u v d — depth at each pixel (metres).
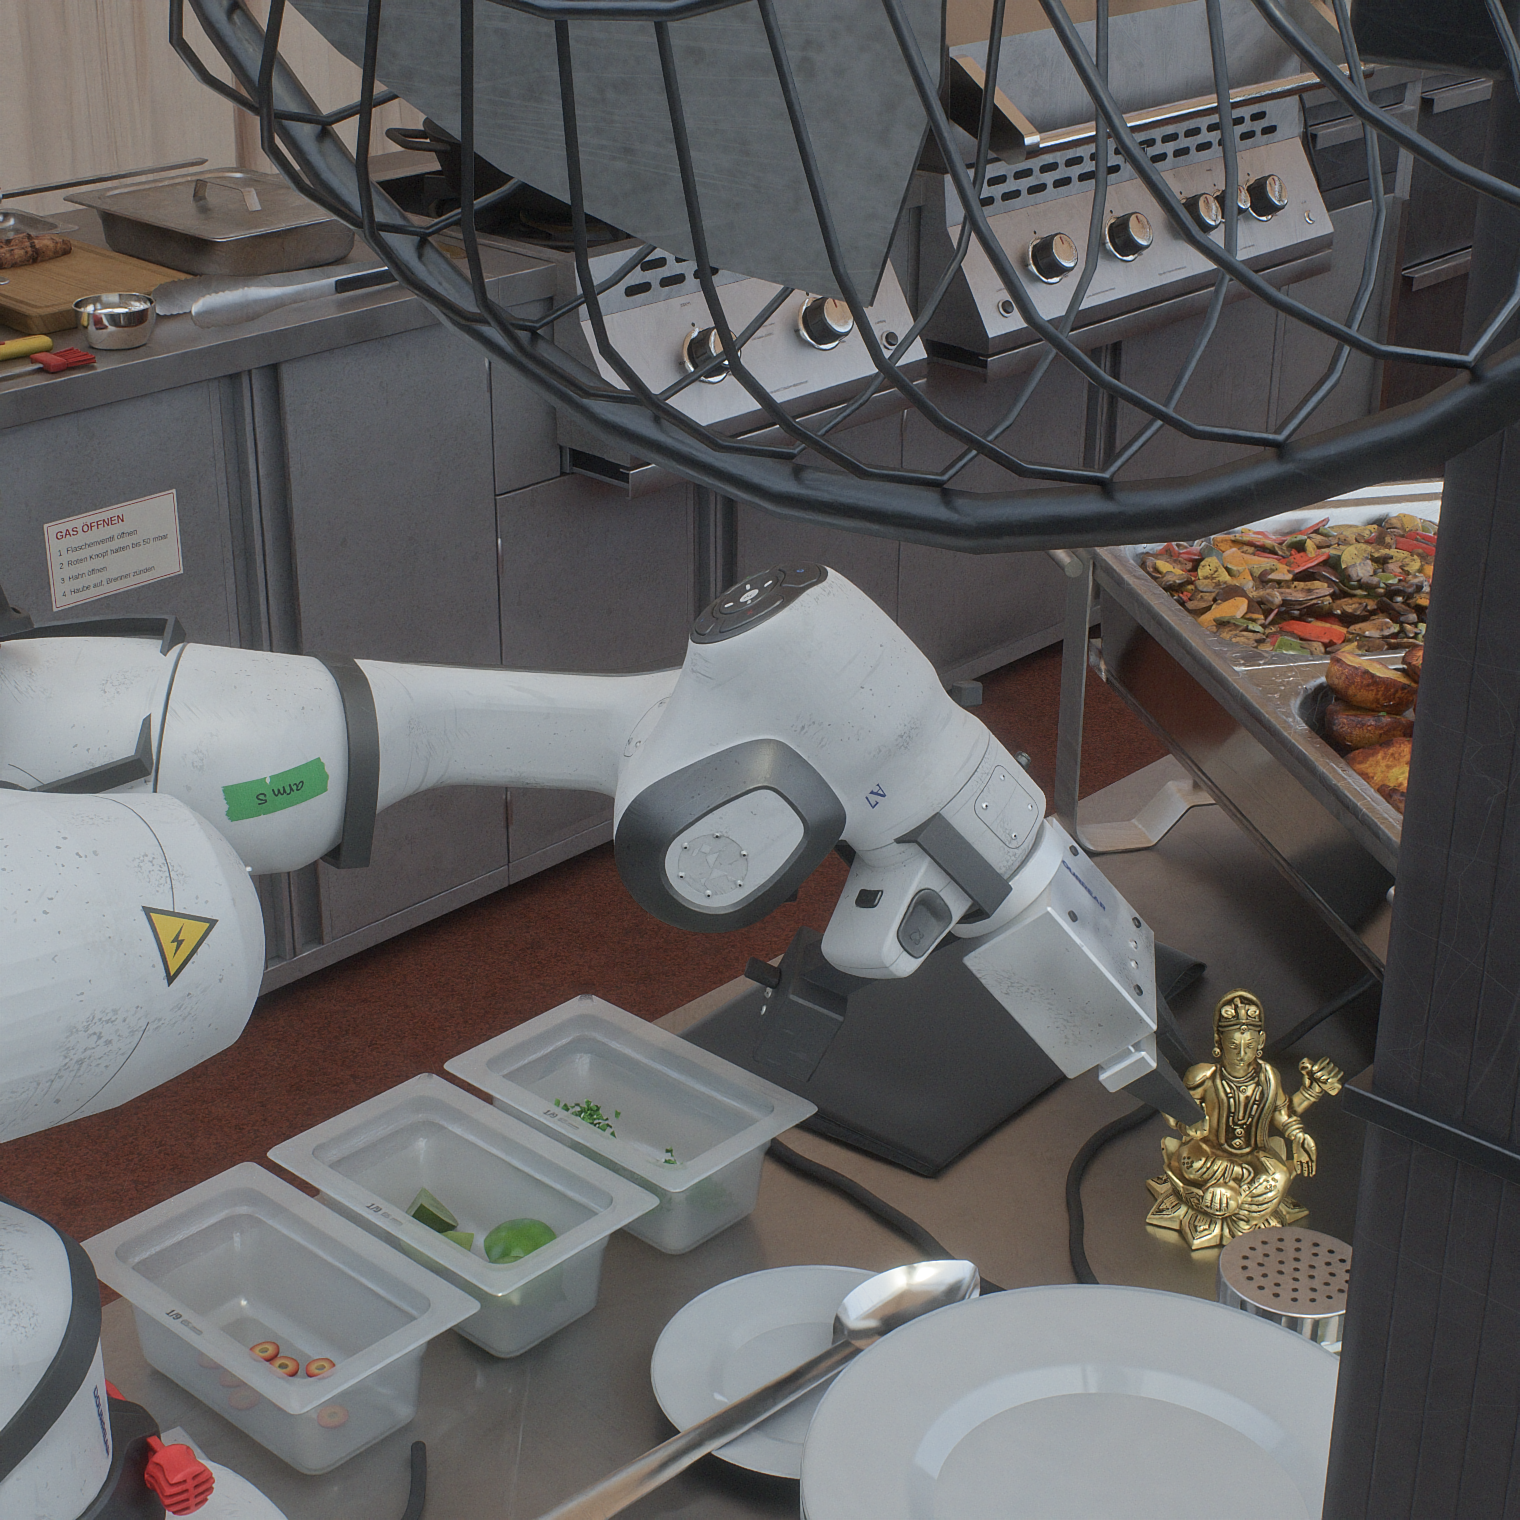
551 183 0.368
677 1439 1.182
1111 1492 1.028
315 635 3.142
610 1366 1.257
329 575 3.131
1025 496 0.316
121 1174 2.971
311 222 3.141
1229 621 1.558
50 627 1.264
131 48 3.651
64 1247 0.930
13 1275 0.896
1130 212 3.998
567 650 3.474
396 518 3.184
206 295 2.920
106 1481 0.943
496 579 3.339
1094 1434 1.060
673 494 3.541
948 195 3.706
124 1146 3.024
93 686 1.207
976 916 1.255
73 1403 0.911
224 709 1.209
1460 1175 0.628
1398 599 1.616
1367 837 1.318
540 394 0.370
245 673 1.226
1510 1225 0.622
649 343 3.301
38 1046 0.843
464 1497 1.171
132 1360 1.259
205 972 0.876
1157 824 1.782
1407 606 1.621
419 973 3.401
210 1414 1.223
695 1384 1.226
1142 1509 1.019
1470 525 0.573
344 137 4.030
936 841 1.224
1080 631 1.702
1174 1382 1.083
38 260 3.110
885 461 3.864
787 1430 1.205
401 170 3.694
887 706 1.214
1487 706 0.584
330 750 1.230
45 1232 0.929
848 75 0.338
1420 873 0.610
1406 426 0.275
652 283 3.313
